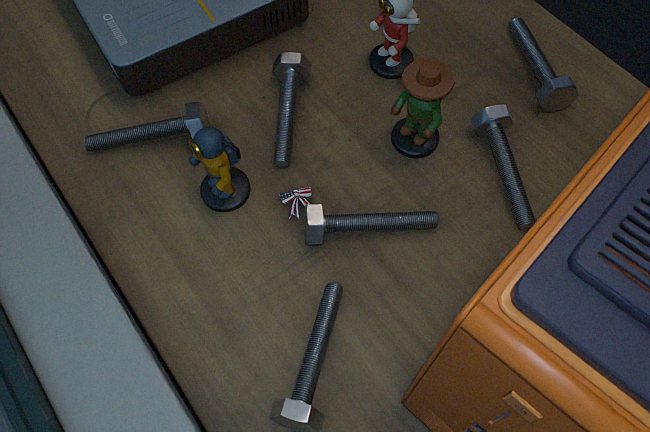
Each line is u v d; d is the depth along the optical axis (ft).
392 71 2.111
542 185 1.903
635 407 0.751
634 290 0.758
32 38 2.254
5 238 1.776
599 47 4.564
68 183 1.935
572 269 0.803
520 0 2.310
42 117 2.069
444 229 1.832
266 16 2.123
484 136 1.999
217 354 1.654
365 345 1.660
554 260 0.815
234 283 1.756
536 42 2.124
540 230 0.889
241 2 2.072
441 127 2.020
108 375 1.573
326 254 1.797
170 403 1.535
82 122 2.056
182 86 2.127
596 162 0.967
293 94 2.013
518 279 0.837
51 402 1.543
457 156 1.962
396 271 1.767
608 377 0.758
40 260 1.739
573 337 0.763
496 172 1.929
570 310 0.780
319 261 1.786
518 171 1.863
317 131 2.021
